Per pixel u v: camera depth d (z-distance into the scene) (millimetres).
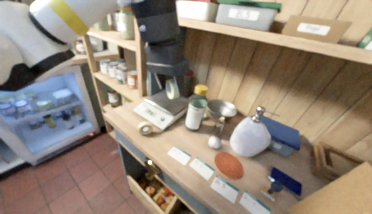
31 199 988
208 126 623
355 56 267
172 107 622
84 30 250
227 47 640
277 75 562
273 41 339
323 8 415
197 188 389
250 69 617
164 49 280
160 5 229
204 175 424
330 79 469
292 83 541
